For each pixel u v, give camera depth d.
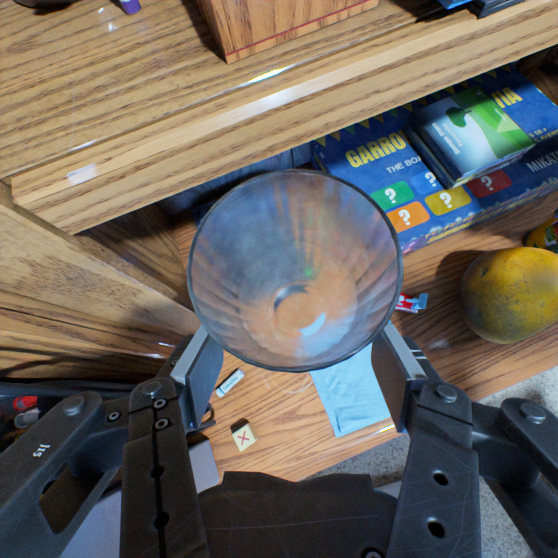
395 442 1.031
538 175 0.443
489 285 0.372
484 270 0.385
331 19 0.152
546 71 0.522
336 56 0.146
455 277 0.475
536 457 0.063
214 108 0.142
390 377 0.099
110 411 0.080
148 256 0.388
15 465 0.060
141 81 0.154
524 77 0.511
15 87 0.163
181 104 0.145
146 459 0.056
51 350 0.219
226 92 0.146
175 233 0.558
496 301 0.364
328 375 0.438
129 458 0.056
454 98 0.460
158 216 0.503
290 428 0.423
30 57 0.172
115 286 0.229
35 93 0.160
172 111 0.145
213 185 0.543
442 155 0.433
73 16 0.182
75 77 0.161
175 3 0.176
